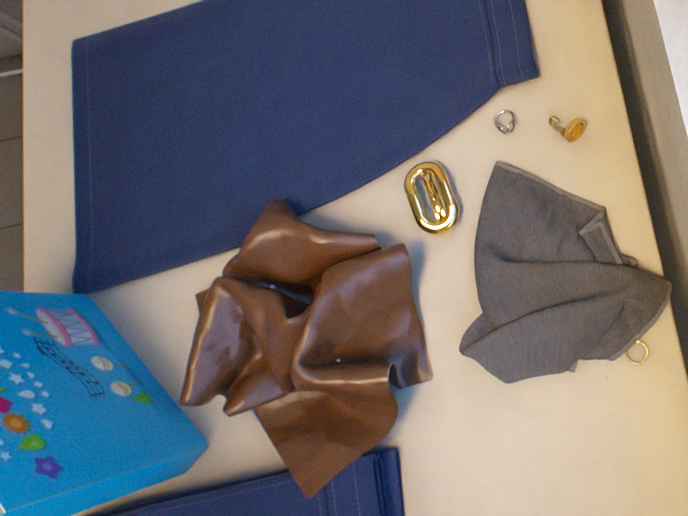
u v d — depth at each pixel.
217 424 0.576
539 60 0.647
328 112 0.635
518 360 0.559
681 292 0.736
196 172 0.624
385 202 0.618
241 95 0.641
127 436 0.506
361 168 0.617
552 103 0.636
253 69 0.647
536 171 0.621
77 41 0.659
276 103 0.638
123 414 0.521
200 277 0.606
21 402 0.453
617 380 0.576
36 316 0.528
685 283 0.636
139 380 0.566
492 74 0.632
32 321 0.521
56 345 0.521
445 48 0.647
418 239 0.609
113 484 0.474
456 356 0.584
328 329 0.519
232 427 0.575
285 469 0.559
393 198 0.618
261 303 0.536
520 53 0.634
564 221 0.599
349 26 0.655
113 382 0.540
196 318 0.597
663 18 0.374
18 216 1.383
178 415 0.570
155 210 0.617
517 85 0.641
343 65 0.646
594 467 0.560
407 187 0.604
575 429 0.568
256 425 0.575
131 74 0.649
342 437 0.543
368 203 0.618
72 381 0.505
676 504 0.552
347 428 0.551
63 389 0.492
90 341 0.556
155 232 0.612
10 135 1.425
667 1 0.376
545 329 0.555
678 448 0.562
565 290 0.575
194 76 0.647
